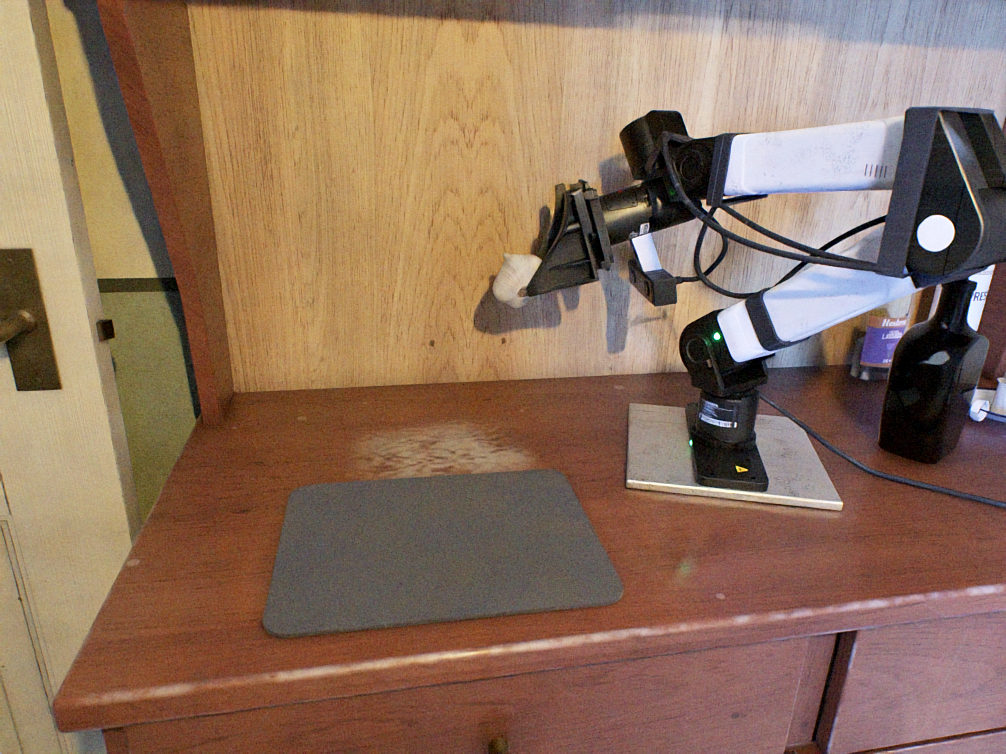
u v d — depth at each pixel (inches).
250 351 35.60
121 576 21.98
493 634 20.03
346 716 19.83
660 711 22.29
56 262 26.70
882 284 22.78
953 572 23.44
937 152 20.13
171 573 22.19
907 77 37.42
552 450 31.04
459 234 35.62
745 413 29.29
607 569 22.77
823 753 25.26
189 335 30.41
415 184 34.32
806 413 35.78
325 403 35.21
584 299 38.23
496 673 19.76
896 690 24.25
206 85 31.04
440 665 19.26
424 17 31.81
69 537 30.70
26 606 31.74
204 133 31.69
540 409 35.28
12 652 32.69
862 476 29.60
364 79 32.22
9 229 26.01
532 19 32.74
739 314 27.67
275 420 33.15
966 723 25.70
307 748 19.96
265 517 25.35
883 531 25.66
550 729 21.60
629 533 25.06
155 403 36.71
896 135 21.43
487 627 20.29
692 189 28.27
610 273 38.00
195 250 29.22
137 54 22.68
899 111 38.02
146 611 20.51
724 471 28.03
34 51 24.20
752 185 26.20
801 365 42.59
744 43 35.08
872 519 26.42
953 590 22.57
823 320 25.02
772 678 22.78
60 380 28.20
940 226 20.41
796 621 21.41
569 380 39.22
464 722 20.80
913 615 22.37
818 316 25.08
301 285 34.94
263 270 34.32
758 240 39.06
